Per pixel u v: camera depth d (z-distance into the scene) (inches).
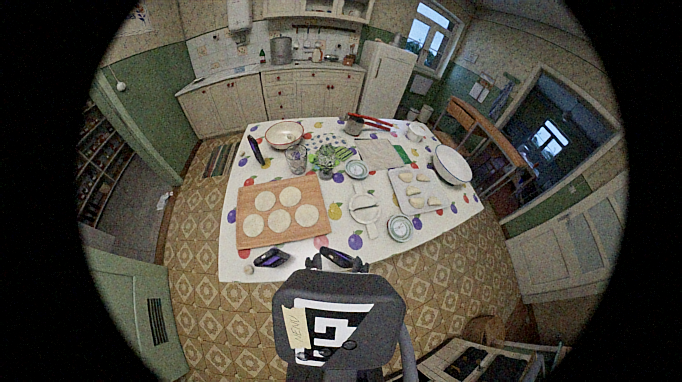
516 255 41.15
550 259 21.11
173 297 14.55
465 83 67.27
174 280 18.12
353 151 24.63
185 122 38.65
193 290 20.01
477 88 60.01
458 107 45.08
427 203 20.70
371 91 63.80
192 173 43.21
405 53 48.25
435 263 42.46
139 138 14.04
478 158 97.87
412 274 39.50
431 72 81.81
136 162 30.83
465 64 60.93
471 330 22.11
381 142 27.49
